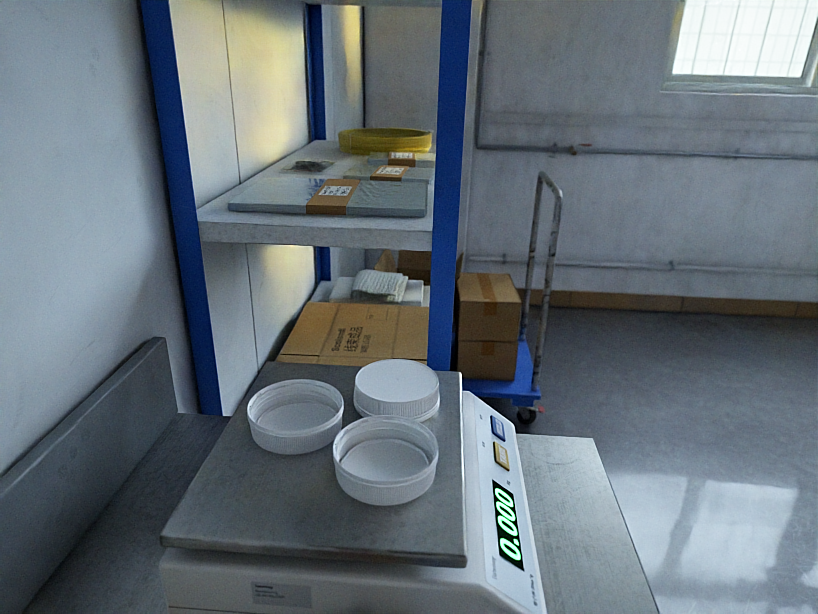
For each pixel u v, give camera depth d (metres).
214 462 0.541
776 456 2.015
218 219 0.807
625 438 2.092
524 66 2.729
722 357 2.693
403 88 2.526
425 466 0.539
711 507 1.774
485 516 0.532
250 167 1.122
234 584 0.470
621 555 0.586
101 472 0.621
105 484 0.629
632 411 2.256
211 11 0.905
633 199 2.947
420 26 2.421
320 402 0.633
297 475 0.527
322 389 0.624
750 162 2.834
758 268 3.048
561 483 0.684
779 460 1.995
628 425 2.168
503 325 2.053
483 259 3.095
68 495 0.566
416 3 1.368
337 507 0.491
